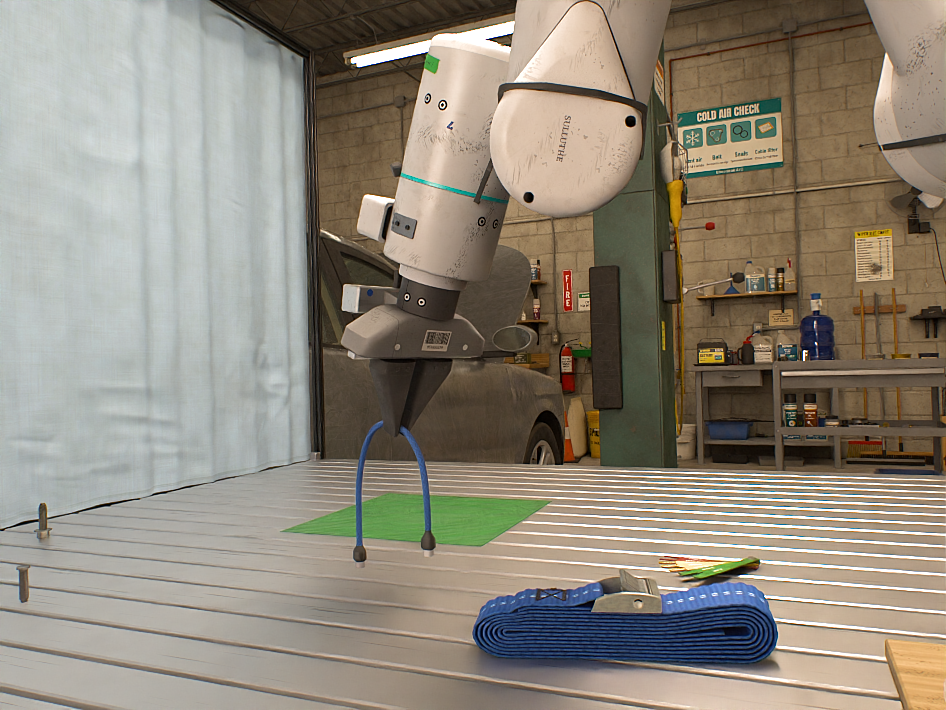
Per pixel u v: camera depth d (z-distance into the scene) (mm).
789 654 529
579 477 1353
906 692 436
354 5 6941
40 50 1132
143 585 747
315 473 1502
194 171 1417
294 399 1696
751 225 6663
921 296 6130
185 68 1408
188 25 1417
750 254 6668
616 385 2543
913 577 700
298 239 1722
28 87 1116
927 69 447
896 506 1021
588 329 7269
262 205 1620
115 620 644
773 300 6589
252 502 1195
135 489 1264
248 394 1533
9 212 1083
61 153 1157
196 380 1407
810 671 500
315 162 1747
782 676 493
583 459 6819
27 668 544
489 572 760
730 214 6734
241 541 926
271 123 1644
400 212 626
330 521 1027
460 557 819
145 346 1291
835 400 5873
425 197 608
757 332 6483
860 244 6305
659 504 1082
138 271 1280
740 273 2534
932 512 977
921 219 6129
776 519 962
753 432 6657
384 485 1326
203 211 1432
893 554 781
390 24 7283
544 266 7452
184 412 1386
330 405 1980
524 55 482
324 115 8525
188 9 1418
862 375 3868
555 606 536
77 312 1181
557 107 463
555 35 461
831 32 6398
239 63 1549
